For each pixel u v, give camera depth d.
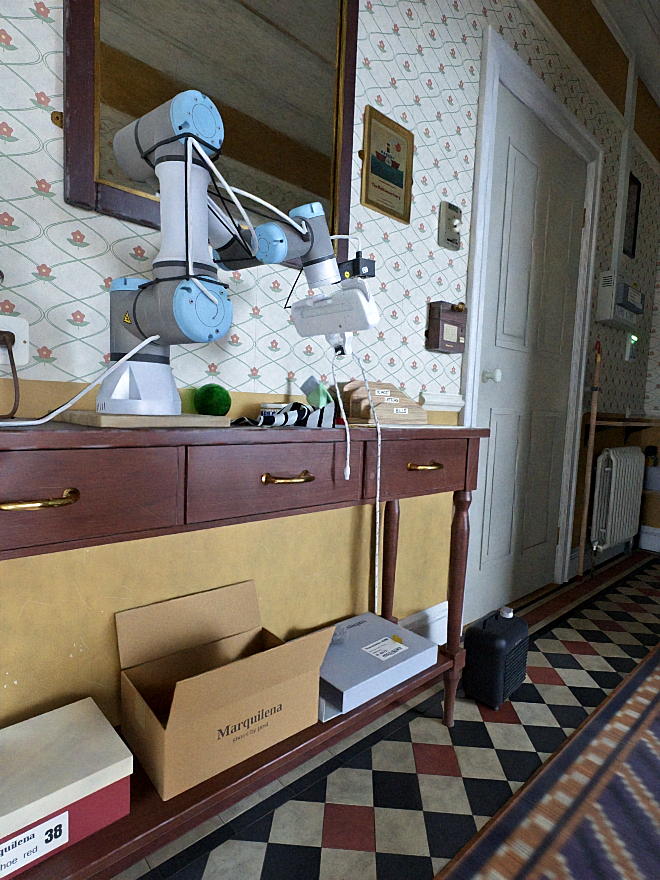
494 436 1.934
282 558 1.258
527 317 2.018
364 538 1.464
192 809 0.784
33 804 0.663
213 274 0.677
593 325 2.495
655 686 1.545
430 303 1.570
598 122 2.317
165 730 0.782
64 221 0.858
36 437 0.568
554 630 1.927
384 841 0.958
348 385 1.293
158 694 0.997
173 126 0.624
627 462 2.613
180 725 0.798
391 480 1.039
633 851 0.954
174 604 1.046
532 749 1.239
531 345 2.075
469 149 1.644
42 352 0.853
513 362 1.984
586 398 2.518
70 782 0.699
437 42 1.485
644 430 3.183
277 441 0.803
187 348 1.032
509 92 1.787
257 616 1.160
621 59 2.437
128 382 0.730
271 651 0.856
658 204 3.015
